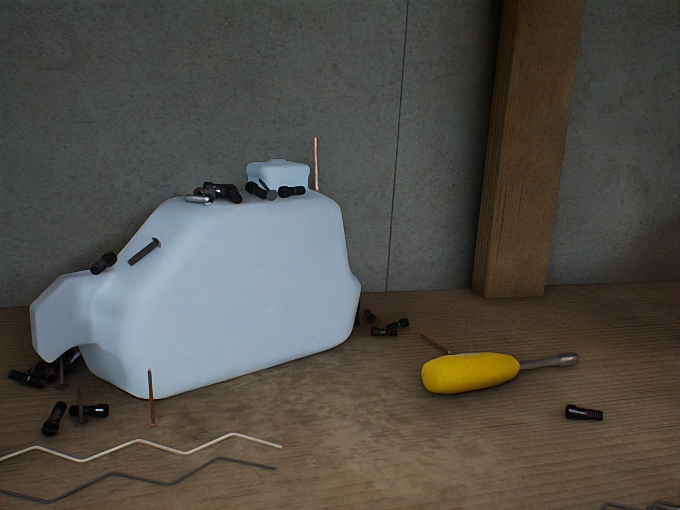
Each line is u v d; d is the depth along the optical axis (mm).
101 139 664
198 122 687
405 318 650
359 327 648
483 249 770
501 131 723
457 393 511
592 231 876
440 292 784
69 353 513
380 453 418
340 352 582
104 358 468
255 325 508
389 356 578
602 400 513
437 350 599
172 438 423
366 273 794
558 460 421
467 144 786
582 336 657
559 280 883
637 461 425
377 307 714
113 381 480
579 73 804
